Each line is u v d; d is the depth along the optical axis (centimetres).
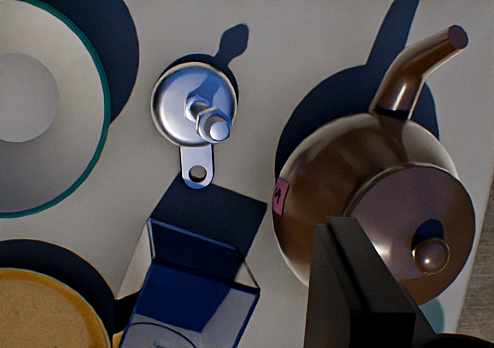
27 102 36.2
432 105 43.9
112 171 39.3
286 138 41.7
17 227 38.6
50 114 36.8
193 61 38.8
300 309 45.4
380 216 30.9
